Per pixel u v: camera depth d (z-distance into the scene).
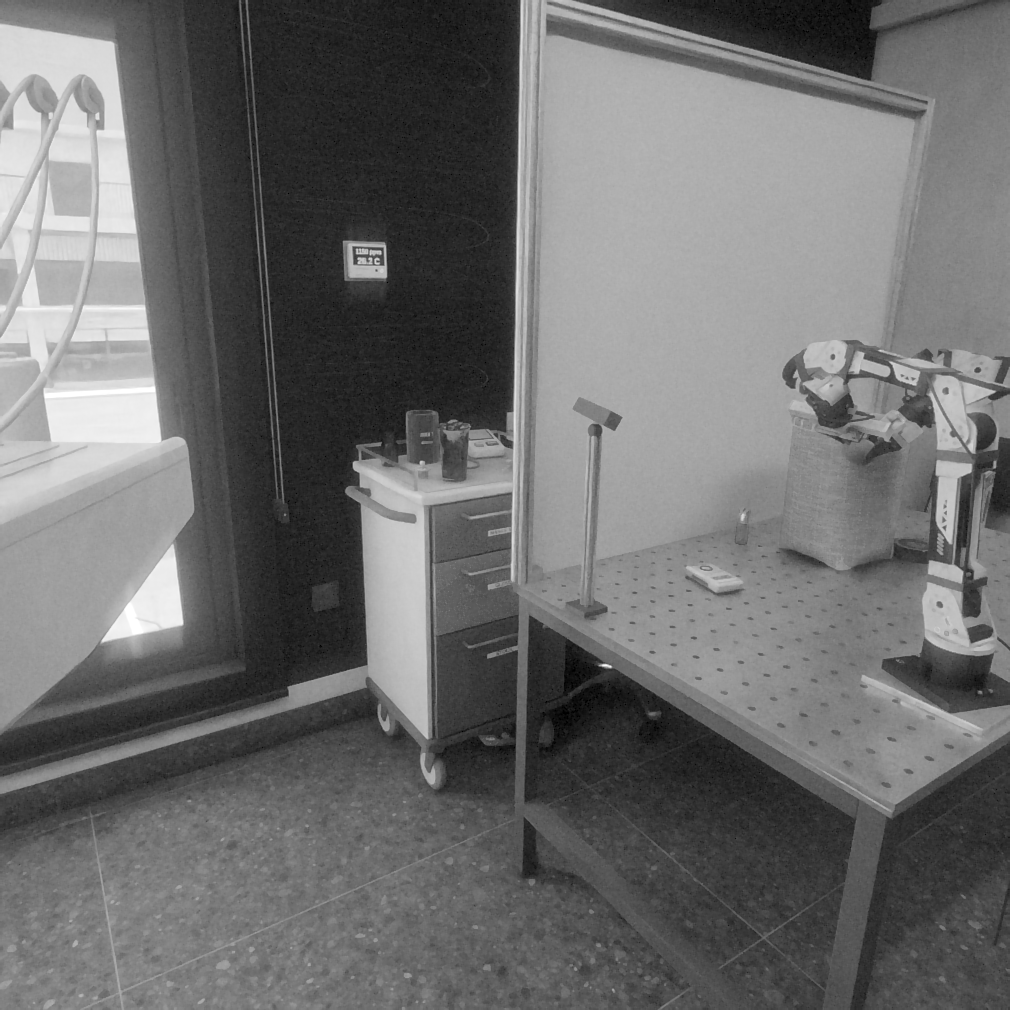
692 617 1.424
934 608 1.143
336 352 2.085
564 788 2.094
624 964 1.552
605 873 1.503
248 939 1.600
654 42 1.426
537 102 1.319
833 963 1.039
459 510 1.829
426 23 1.997
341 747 2.266
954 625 1.117
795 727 1.070
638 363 1.634
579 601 1.460
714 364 1.768
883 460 1.598
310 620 2.245
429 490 1.803
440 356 2.264
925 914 1.686
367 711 2.424
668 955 1.344
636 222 1.536
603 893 1.490
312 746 2.270
